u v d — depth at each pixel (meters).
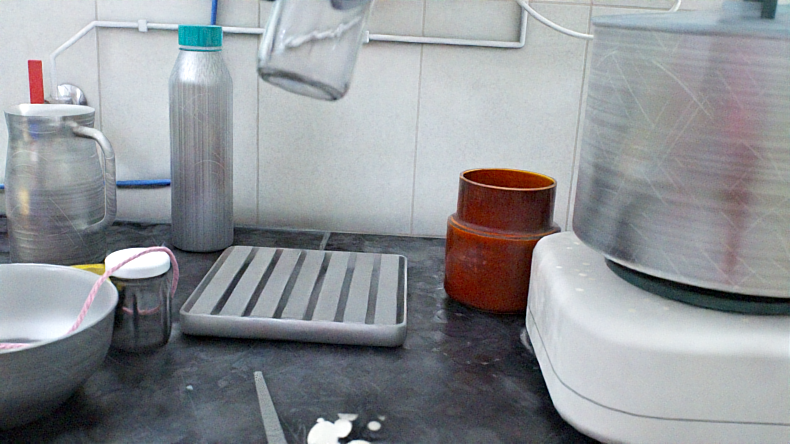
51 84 0.926
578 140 0.975
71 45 0.956
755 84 0.460
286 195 1.001
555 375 0.553
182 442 0.521
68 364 0.508
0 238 0.915
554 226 0.775
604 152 0.542
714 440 0.501
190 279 0.819
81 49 0.957
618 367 0.499
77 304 0.618
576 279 0.579
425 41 0.938
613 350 0.498
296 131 0.979
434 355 0.672
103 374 0.606
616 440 0.511
